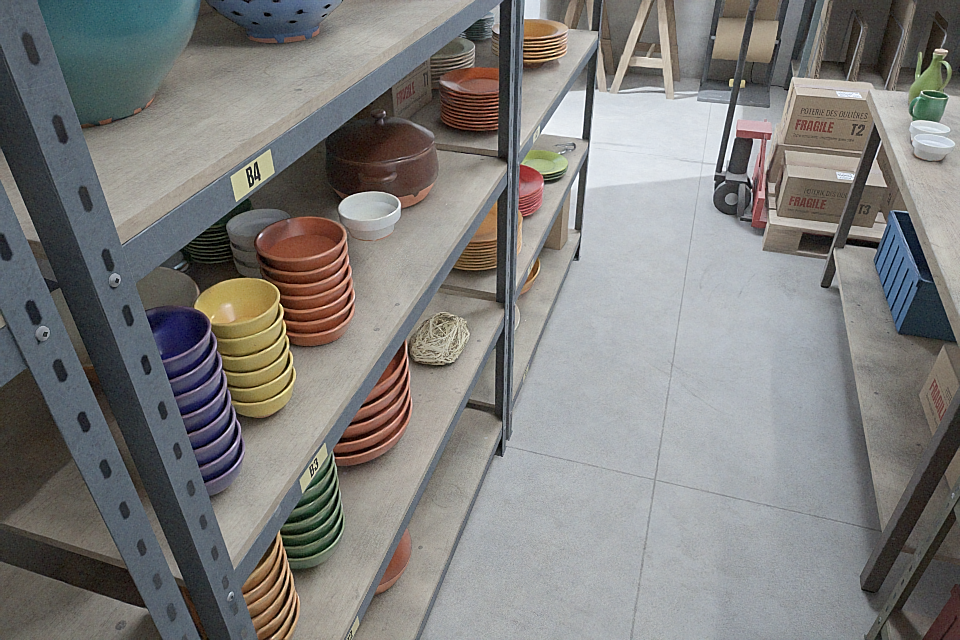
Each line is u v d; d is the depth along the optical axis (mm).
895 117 2338
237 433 840
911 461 1934
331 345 1098
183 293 1081
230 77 835
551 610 1794
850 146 3307
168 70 728
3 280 452
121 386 588
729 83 4723
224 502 850
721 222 3465
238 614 813
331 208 1474
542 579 1866
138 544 622
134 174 614
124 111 715
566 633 1744
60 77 466
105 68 641
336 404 989
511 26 1472
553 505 2064
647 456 2219
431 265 1289
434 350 1690
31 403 993
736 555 1924
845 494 2093
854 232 3088
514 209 1796
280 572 1062
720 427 2321
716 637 1734
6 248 449
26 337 475
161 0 644
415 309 1217
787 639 1730
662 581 1860
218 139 679
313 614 1185
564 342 2693
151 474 654
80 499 855
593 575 1876
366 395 1073
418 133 1439
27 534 823
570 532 1987
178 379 722
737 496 2089
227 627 794
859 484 2124
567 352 2643
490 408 2398
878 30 4774
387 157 1374
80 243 505
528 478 2148
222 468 821
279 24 921
